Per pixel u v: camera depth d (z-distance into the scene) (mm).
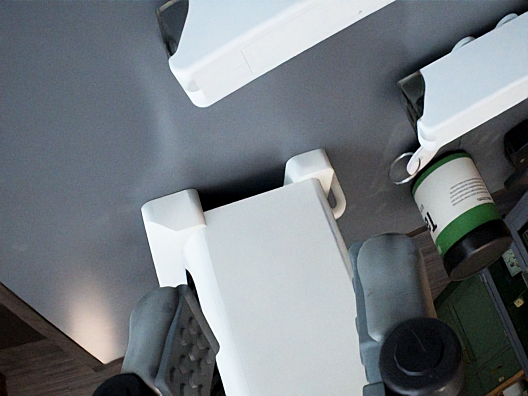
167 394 96
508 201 3365
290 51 243
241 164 386
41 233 362
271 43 235
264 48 236
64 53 257
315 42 244
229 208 384
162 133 331
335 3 229
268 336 344
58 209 349
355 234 550
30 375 2790
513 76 338
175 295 108
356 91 367
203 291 365
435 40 353
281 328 347
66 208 351
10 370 2656
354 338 346
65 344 509
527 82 339
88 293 449
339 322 350
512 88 338
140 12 256
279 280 362
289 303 355
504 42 348
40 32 242
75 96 281
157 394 96
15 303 418
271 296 356
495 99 341
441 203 472
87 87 280
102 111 298
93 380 3155
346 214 507
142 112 310
